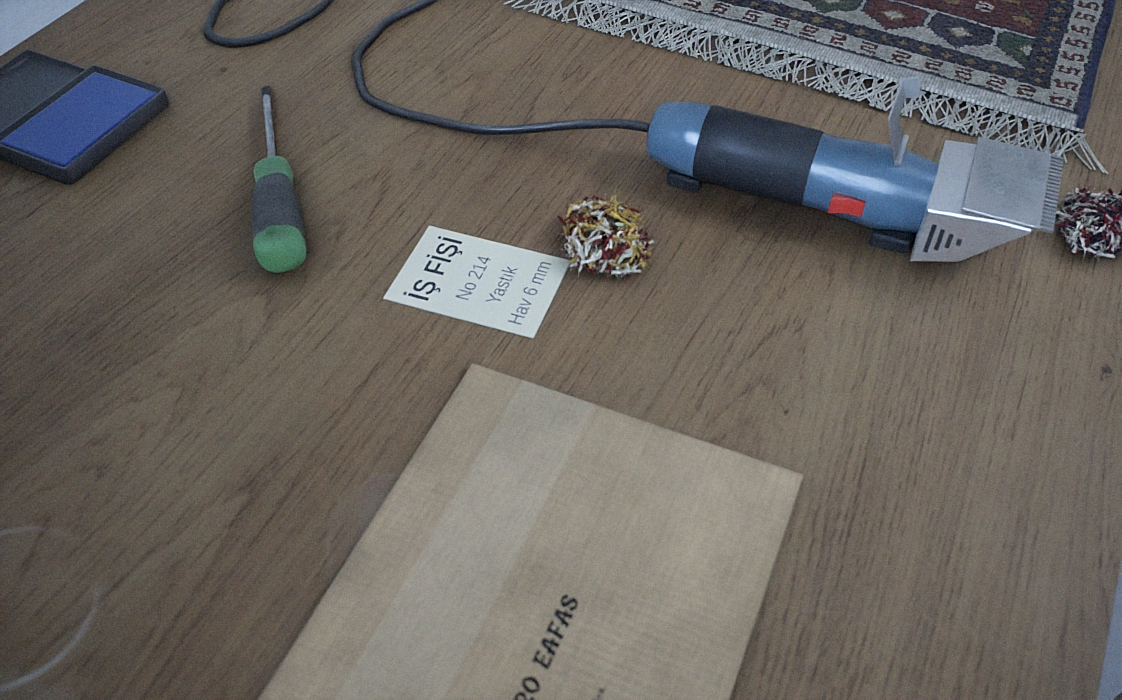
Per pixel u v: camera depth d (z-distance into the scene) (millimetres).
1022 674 539
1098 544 590
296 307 697
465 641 539
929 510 602
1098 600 567
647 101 853
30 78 852
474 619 547
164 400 644
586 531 583
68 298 698
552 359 671
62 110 808
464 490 599
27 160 773
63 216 750
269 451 620
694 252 738
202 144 806
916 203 711
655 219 760
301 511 594
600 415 636
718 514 592
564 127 800
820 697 529
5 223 744
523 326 688
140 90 826
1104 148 824
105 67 870
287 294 704
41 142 782
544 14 935
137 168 786
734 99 857
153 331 680
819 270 729
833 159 722
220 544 579
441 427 628
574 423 632
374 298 703
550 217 759
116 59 877
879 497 607
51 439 623
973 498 608
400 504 592
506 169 794
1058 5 942
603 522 587
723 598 558
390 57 887
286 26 903
